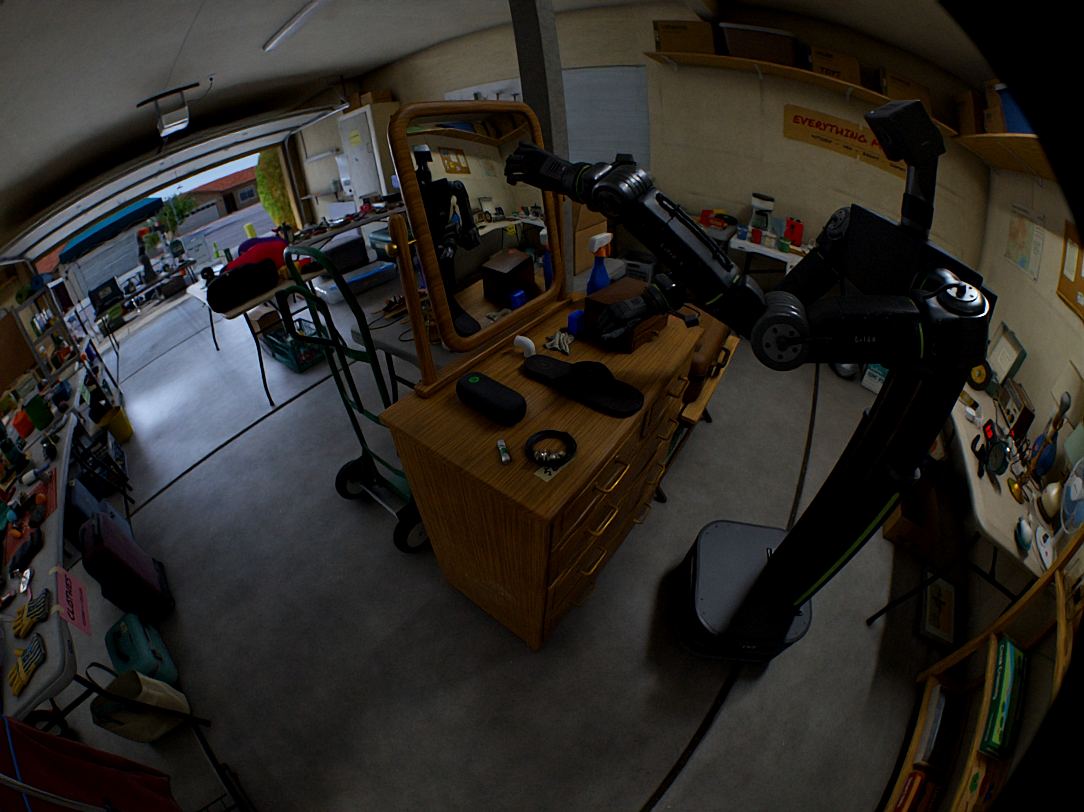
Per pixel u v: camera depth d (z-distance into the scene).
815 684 0.835
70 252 4.181
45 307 3.541
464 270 0.796
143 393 3.117
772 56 1.187
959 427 0.647
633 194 0.423
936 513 0.956
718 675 0.992
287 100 4.160
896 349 0.295
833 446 1.595
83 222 3.375
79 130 1.428
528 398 0.831
